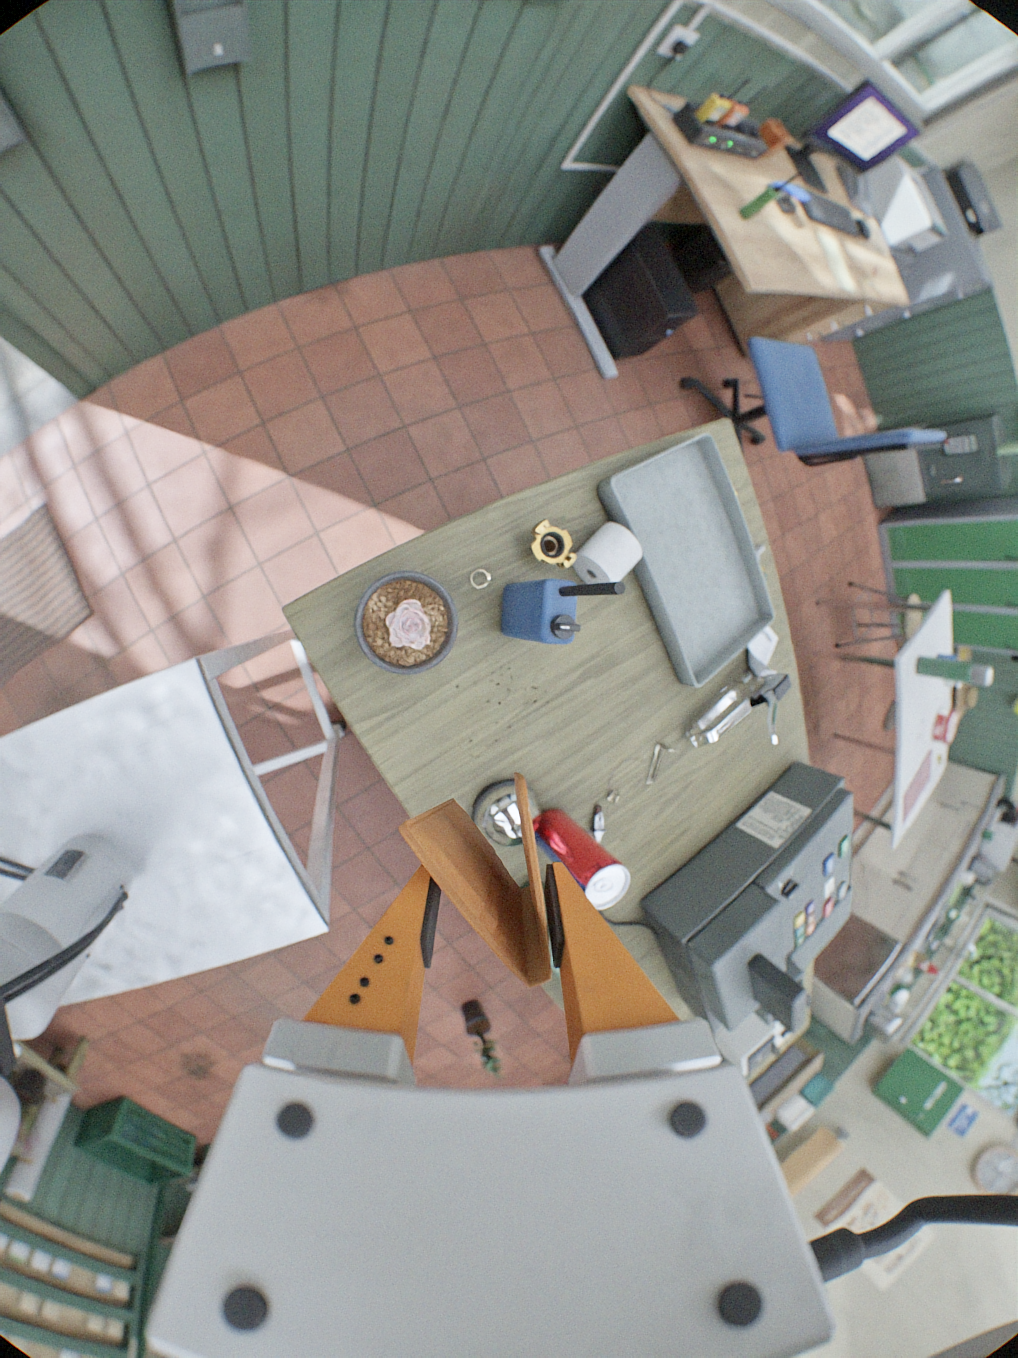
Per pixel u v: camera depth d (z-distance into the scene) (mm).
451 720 464
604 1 268
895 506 2336
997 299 1028
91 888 274
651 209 790
